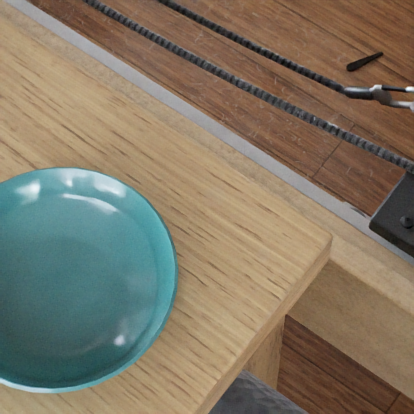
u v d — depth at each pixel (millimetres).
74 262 468
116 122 503
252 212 481
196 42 1492
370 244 852
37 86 514
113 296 460
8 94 512
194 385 446
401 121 1428
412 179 843
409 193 838
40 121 505
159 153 496
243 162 888
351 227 860
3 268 467
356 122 1429
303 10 1513
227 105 1445
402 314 832
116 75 929
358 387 1267
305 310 961
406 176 845
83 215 472
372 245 852
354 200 1378
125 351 439
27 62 520
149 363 451
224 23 1505
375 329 890
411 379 923
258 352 591
